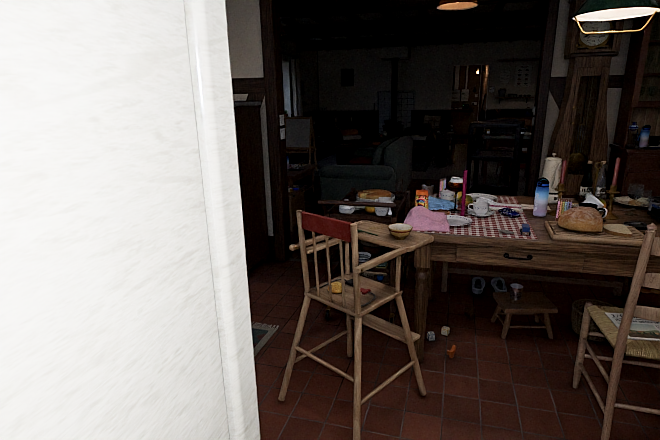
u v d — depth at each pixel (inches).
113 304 9.88
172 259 11.88
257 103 131.59
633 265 73.13
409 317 109.29
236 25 130.22
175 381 12.35
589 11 74.75
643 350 63.19
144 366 11.04
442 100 430.75
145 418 11.20
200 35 12.66
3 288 7.42
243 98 136.11
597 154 164.08
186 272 12.55
